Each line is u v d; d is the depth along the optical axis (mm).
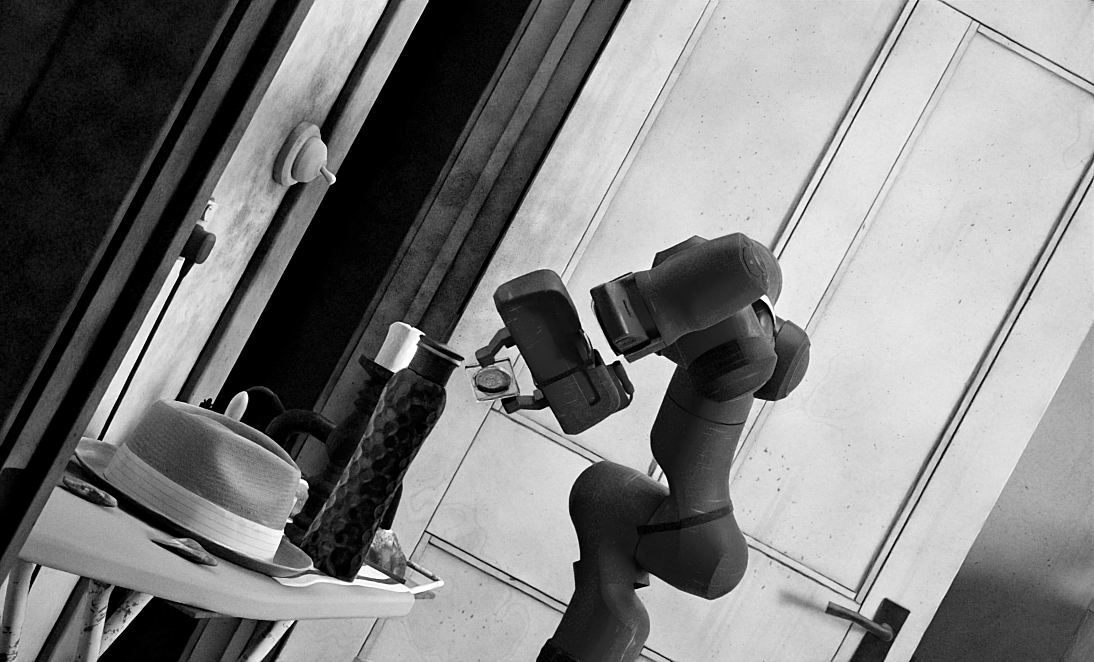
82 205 1953
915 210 4860
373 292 5685
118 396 3595
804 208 4844
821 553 4886
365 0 3816
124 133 1951
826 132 4846
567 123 4812
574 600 3991
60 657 3940
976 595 5388
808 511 4881
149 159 1951
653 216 4840
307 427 3784
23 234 1960
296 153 3806
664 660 4875
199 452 3187
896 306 4868
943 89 4844
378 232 5693
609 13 4855
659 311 3302
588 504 3990
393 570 3748
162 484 3184
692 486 3915
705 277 3295
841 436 4876
